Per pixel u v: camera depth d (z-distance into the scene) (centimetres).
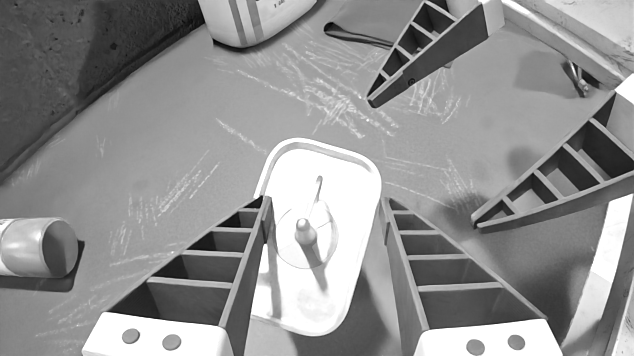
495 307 9.1
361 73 41.2
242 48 47.2
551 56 40.8
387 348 23.4
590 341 72.8
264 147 35.7
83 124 41.9
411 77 15.9
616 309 29.2
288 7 47.1
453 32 14.9
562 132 33.1
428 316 9.3
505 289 8.7
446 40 15.1
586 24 11.1
